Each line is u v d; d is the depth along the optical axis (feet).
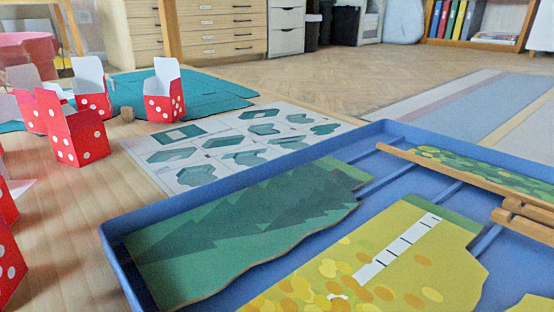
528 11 7.898
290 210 1.061
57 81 2.956
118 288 0.840
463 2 8.940
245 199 1.120
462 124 3.681
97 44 7.486
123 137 1.755
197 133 1.796
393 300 0.744
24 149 1.621
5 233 0.816
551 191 1.151
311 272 0.821
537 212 1.008
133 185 1.303
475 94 4.808
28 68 1.766
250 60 7.634
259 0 7.046
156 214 1.029
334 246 0.906
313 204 1.091
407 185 1.265
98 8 6.726
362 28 9.546
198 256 0.874
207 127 1.879
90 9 7.167
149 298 0.795
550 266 0.882
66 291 0.833
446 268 0.831
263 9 7.188
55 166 1.455
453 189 1.196
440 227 0.979
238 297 0.796
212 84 2.782
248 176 1.229
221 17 6.625
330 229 1.028
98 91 2.068
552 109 4.156
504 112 4.054
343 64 7.141
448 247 0.900
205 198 1.133
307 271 0.824
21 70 1.734
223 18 6.660
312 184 1.208
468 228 0.974
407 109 4.189
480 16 9.251
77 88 1.993
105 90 1.969
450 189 1.195
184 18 6.158
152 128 1.874
